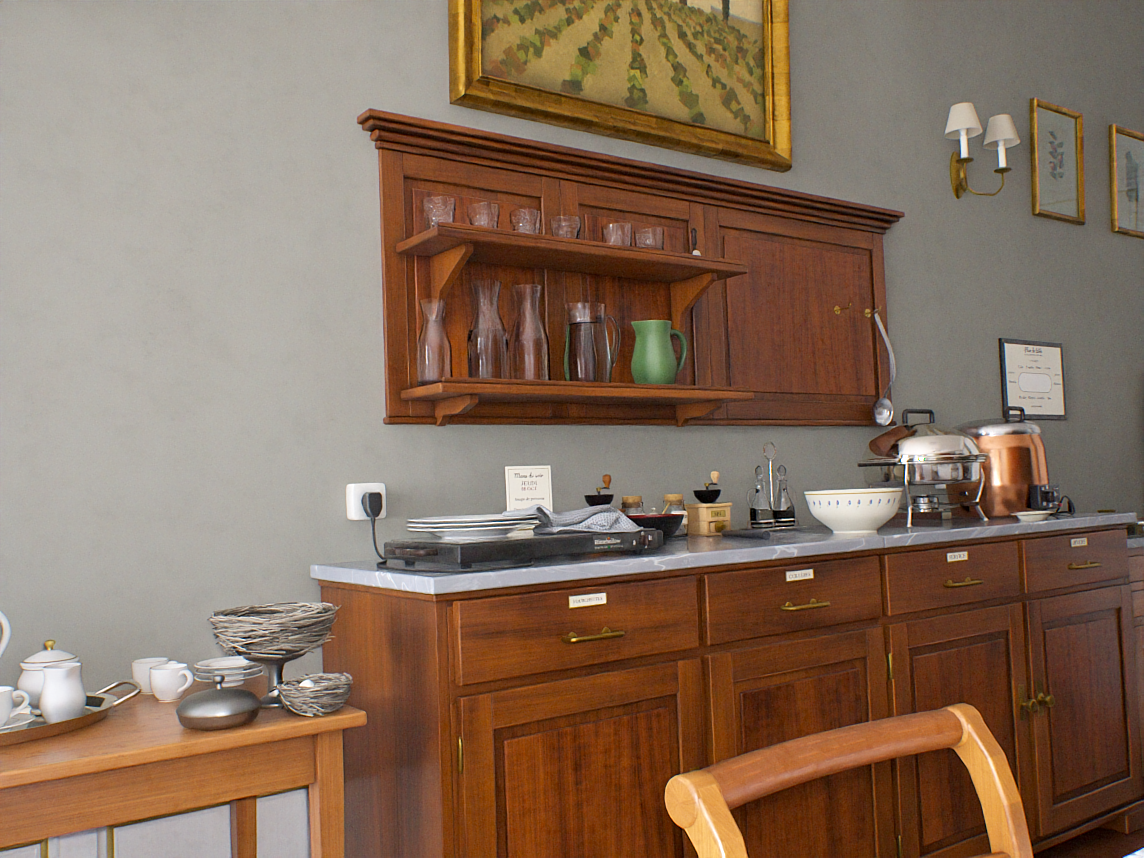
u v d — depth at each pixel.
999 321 3.864
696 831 0.749
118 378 2.063
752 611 2.242
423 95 2.505
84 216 2.045
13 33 1.992
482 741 1.837
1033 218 4.044
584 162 2.706
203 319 2.167
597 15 2.806
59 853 1.938
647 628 2.071
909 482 2.866
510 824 1.863
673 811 0.766
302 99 2.325
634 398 2.602
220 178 2.206
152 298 2.110
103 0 2.092
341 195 2.364
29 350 1.973
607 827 1.986
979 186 3.844
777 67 3.184
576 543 2.056
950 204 3.731
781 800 2.259
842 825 2.366
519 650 1.895
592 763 1.975
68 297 2.019
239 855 1.927
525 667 1.900
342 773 1.630
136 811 1.464
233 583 2.168
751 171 3.146
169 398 2.117
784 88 3.179
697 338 2.952
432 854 1.834
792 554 2.314
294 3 2.328
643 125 2.855
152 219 2.120
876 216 3.392
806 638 2.342
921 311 3.592
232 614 1.743
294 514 2.253
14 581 1.934
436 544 1.966
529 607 1.913
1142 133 4.605
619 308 2.797
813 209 3.243
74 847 1.953
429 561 1.983
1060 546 2.963
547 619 1.934
